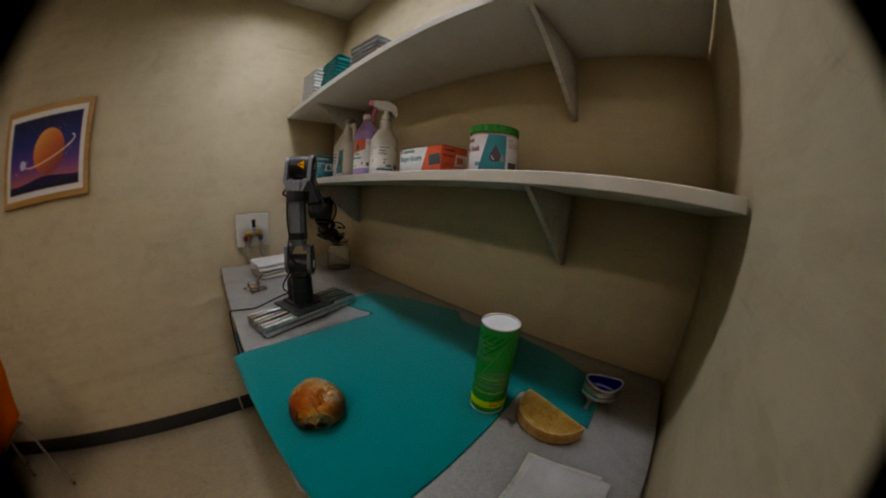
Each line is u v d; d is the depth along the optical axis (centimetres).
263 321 64.5
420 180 57.6
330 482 28.4
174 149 83.6
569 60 51.0
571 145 61.6
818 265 6.7
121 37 40.0
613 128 53.6
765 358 11.6
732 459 10.2
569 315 68.4
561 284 69.1
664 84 42.4
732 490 7.9
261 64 101.9
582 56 52.6
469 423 43.0
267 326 62.2
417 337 72.0
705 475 12.9
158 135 75.4
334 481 28.7
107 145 55.9
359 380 52.2
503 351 42.1
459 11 43.1
